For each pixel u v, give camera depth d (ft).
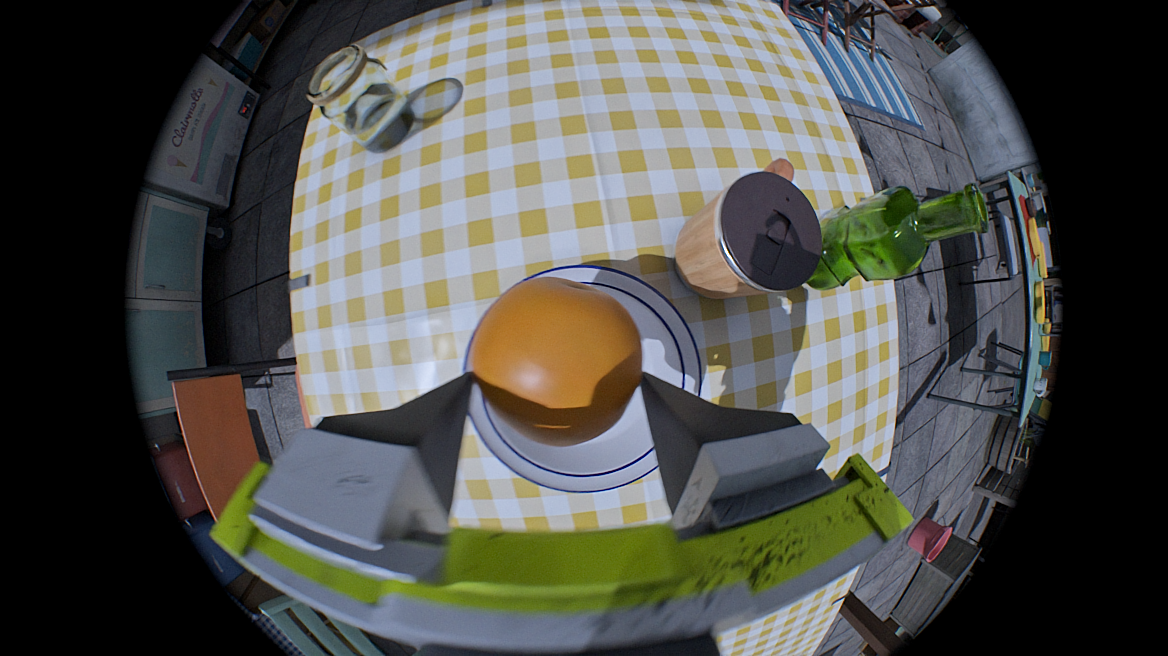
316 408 0.835
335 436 0.188
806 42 3.613
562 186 0.896
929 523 3.167
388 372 0.859
